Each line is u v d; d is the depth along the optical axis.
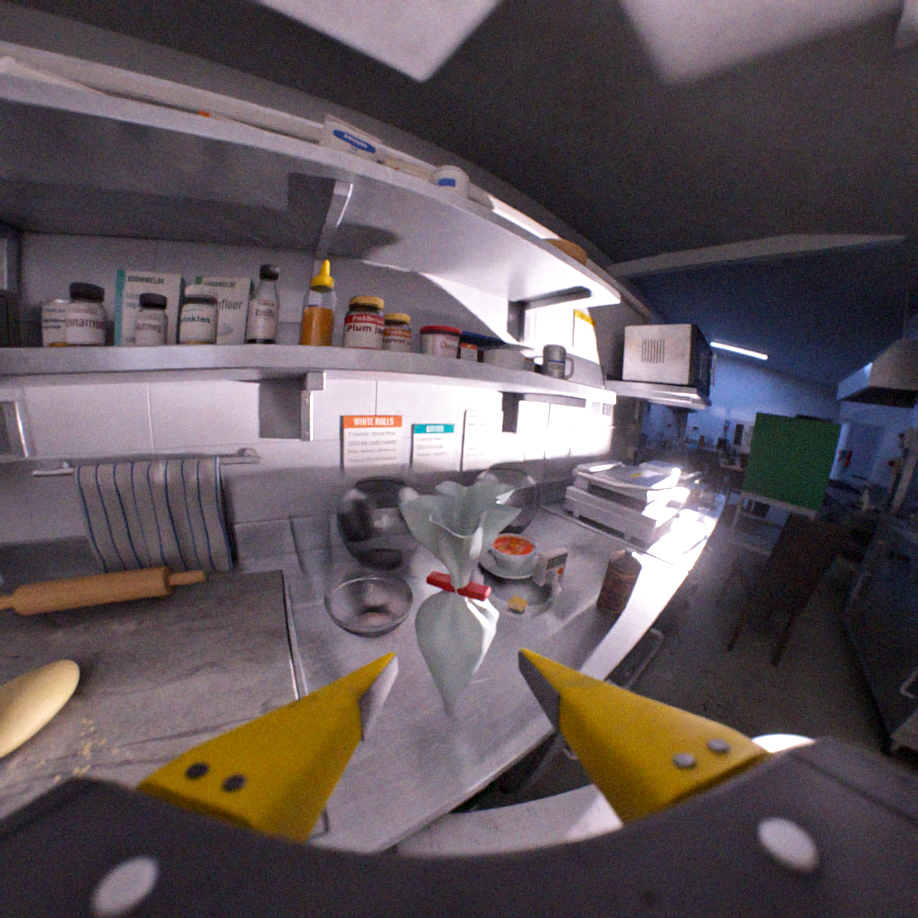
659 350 1.108
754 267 1.649
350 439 0.737
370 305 0.487
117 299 0.276
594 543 0.873
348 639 0.432
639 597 0.578
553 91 0.830
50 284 0.235
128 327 0.303
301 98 0.891
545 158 1.412
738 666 0.996
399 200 0.385
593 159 1.282
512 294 0.865
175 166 0.201
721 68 0.446
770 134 0.587
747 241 1.335
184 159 0.196
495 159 1.541
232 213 0.338
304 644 0.396
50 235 0.210
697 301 3.037
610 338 1.355
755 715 0.708
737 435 4.568
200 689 0.236
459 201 0.408
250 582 0.491
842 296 1.261
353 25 0.544
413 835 0.196
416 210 0.419
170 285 0.336
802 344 2.476
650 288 3.350
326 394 0.678
